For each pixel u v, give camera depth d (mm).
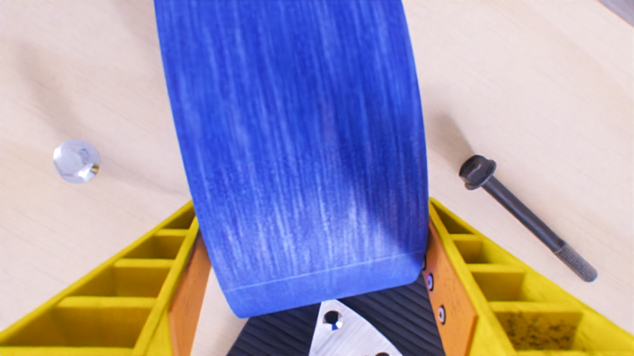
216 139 97
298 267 114
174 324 89
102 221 211
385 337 219
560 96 226
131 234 213
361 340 218
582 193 231
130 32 205
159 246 112
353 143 101
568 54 224
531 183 228
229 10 99
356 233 110
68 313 87
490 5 219
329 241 110
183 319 96
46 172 207
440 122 222
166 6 99
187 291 99
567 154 229
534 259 232
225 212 102
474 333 92
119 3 204
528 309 91
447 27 218
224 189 100
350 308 217
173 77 96
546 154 228
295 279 118
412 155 103
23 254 210
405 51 100
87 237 211
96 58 205
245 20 98
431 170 223
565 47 224
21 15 201
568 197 231
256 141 98
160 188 213
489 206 228
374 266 120
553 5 222
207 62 97
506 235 230
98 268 97
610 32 225
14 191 207
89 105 207
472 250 116
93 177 197
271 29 98
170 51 97
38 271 211
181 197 214
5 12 200
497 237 229
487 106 223
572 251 225
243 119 97
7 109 204
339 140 100
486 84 222
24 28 201
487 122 224
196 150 97
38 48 203
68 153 189
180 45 97
